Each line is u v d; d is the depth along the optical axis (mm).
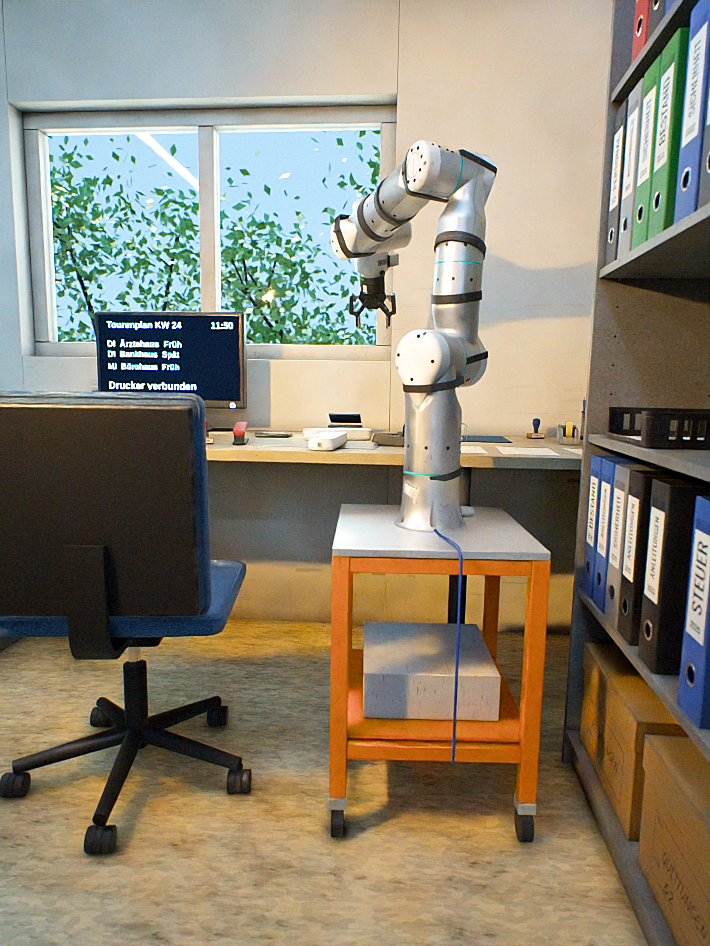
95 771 1518
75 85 2280
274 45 2203
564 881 1204
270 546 2457
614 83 1361
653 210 1120
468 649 1468
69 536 1159
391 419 2347
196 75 2239
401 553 1219
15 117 2356
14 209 2366
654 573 1067
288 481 2414
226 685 1958
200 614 1238
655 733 1149
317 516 2424
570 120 2154
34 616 1194
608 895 1173
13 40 2278
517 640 2341
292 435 2148
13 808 1383
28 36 2271
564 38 2120
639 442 1167
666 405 1443
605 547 1335
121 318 2185
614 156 1352
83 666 2071
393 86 2188
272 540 2453
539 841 1309
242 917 1111
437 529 1363
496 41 2140
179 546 1174
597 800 1304
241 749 1619
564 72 2135
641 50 1185
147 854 1255
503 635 2386
